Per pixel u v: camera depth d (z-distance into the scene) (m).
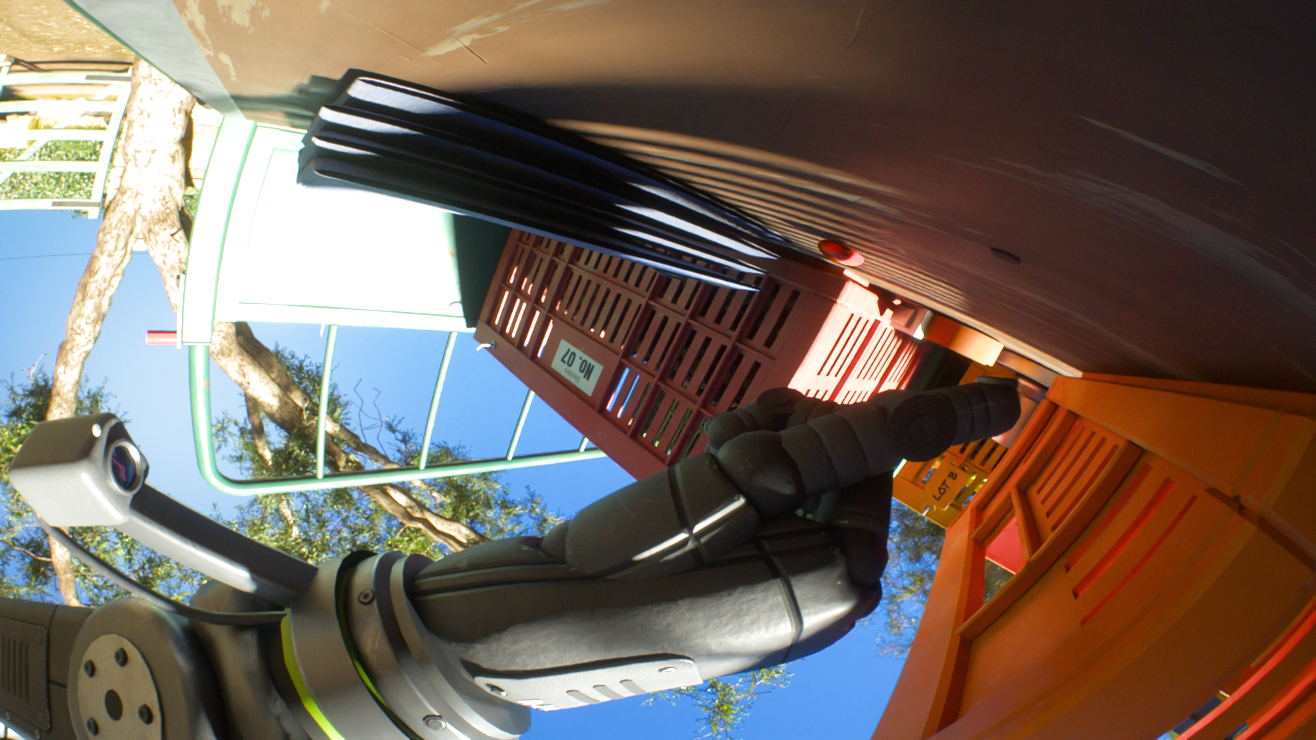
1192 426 0.071
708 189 0.208
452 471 0.900
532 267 0.647
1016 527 0.285
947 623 0.158
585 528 0.081
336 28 0.062
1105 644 0.057
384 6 0.051
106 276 1.397
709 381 0.438
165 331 0.411
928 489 0.651
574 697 0.076
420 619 0.076
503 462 0.991
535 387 0.620
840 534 0.079
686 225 0.226
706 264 0.451
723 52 0.054
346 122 0.114
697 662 0.076
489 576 0.078
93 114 2.662
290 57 0.085
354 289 0.587
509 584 0.076
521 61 0.079
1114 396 0.138
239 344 2.243
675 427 0.475
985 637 0.130
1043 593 0.115
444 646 0.073
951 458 0.651
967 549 0.223
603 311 0.546
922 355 0.613
